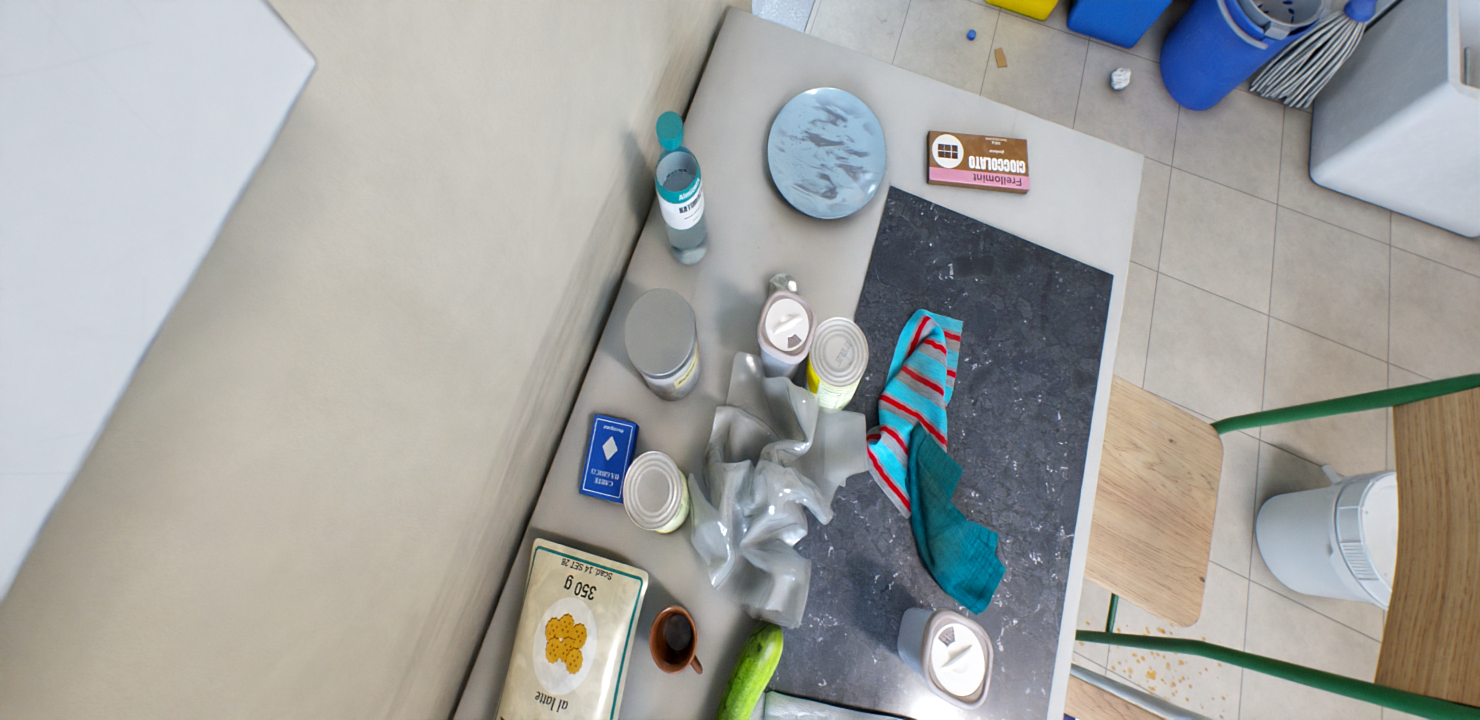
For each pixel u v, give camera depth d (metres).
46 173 0.101
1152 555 0.877
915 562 0.627
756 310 0.723
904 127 0.783
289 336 0.302
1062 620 0.605
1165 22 1.685
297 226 0.288
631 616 0.593
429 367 0.425
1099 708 0.826
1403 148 1.343
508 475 0.609
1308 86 1.513
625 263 0.776
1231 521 1.303
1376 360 1.380
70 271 0.108
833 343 0.599
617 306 0.737
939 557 0.606
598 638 0.573
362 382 0.363
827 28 1.759
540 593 0.595
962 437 0.660
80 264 0.110
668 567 0.645
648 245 0.759
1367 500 1.068
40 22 0.095
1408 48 1.333
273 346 0.294
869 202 0.755
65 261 0.107
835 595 0.623
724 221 0.761
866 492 0.650
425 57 0.337
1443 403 0.656
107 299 0.115
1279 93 1.596
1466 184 1.346
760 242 0.749
